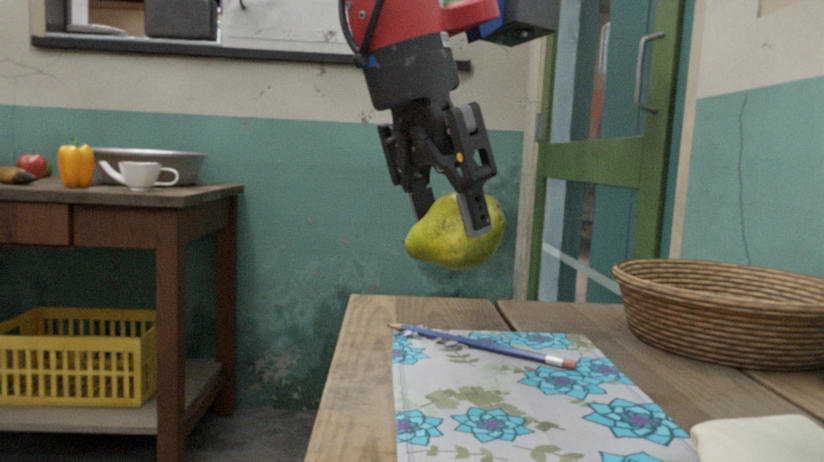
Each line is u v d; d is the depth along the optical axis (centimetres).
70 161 150.5
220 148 207.1
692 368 48.8
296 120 206.9
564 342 54.0
